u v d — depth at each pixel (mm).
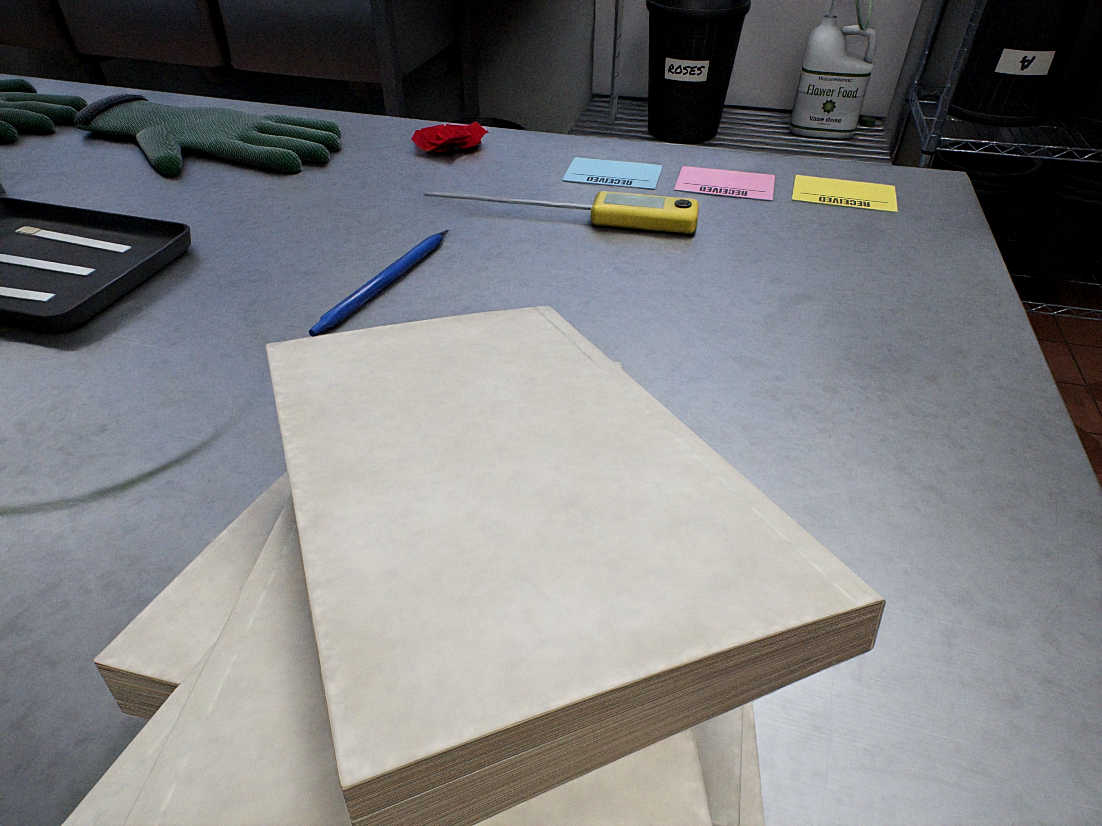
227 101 728
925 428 349
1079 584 280
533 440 193
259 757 141
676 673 129
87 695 243
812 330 415
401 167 600
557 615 138
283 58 1908
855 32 1895
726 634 134
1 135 626
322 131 625
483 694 123
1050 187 1916
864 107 2167
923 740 233
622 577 147
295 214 530
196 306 432
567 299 440
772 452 336
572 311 430
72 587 277
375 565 151
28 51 2842
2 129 626
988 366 389
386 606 141
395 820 117
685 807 126
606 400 214
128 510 307
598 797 128
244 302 435
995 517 306
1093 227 1905
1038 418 356
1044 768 227
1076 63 1987
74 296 431
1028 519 305
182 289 447
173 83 2756
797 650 140
